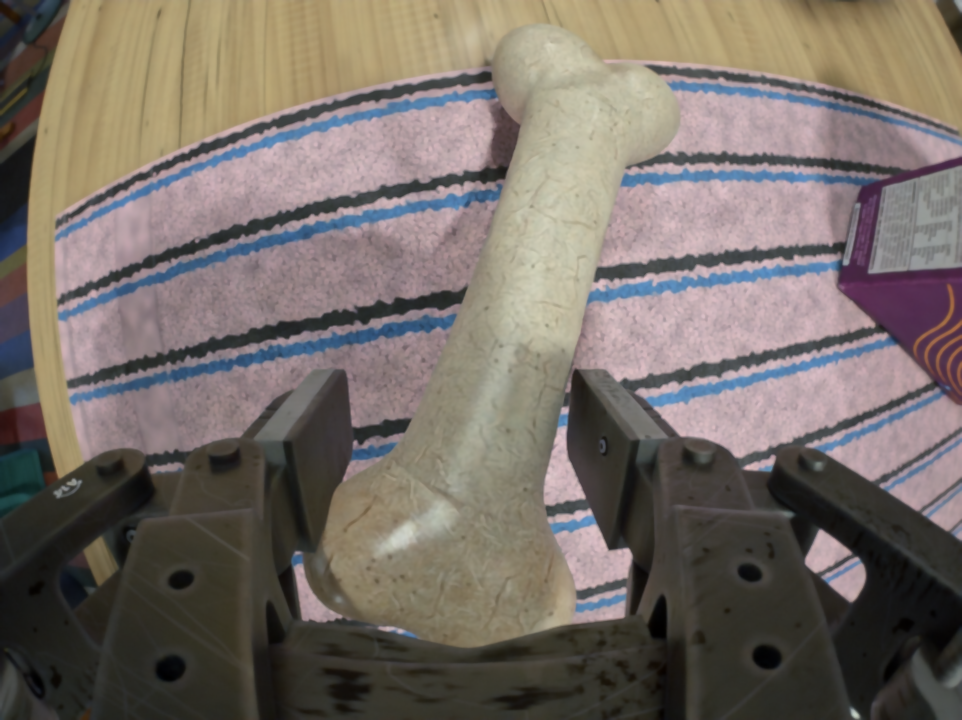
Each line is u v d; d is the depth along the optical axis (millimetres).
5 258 855
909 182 116
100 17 145
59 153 153
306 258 158
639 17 154
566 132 104
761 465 168
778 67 156
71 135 152
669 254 160
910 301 120
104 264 156
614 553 169
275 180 155
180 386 161
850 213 159
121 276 156
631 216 158
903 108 153
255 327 160
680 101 154
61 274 155
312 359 161
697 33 155
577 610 171
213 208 155
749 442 166
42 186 154
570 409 102
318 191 156
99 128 153
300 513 67
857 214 152
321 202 156
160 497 51
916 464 171
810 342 163
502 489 81
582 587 170
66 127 152
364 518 76
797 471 51
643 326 162
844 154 156
